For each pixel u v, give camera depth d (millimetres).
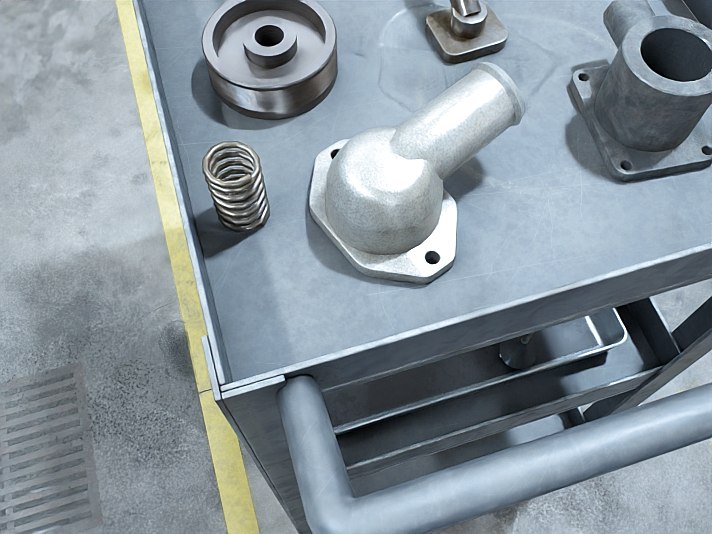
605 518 1151
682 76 492
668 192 488
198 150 504
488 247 467
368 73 538
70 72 1601
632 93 458
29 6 1700
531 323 432
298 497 688
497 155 502
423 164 422
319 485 323
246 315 443
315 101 520
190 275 1354
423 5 573
